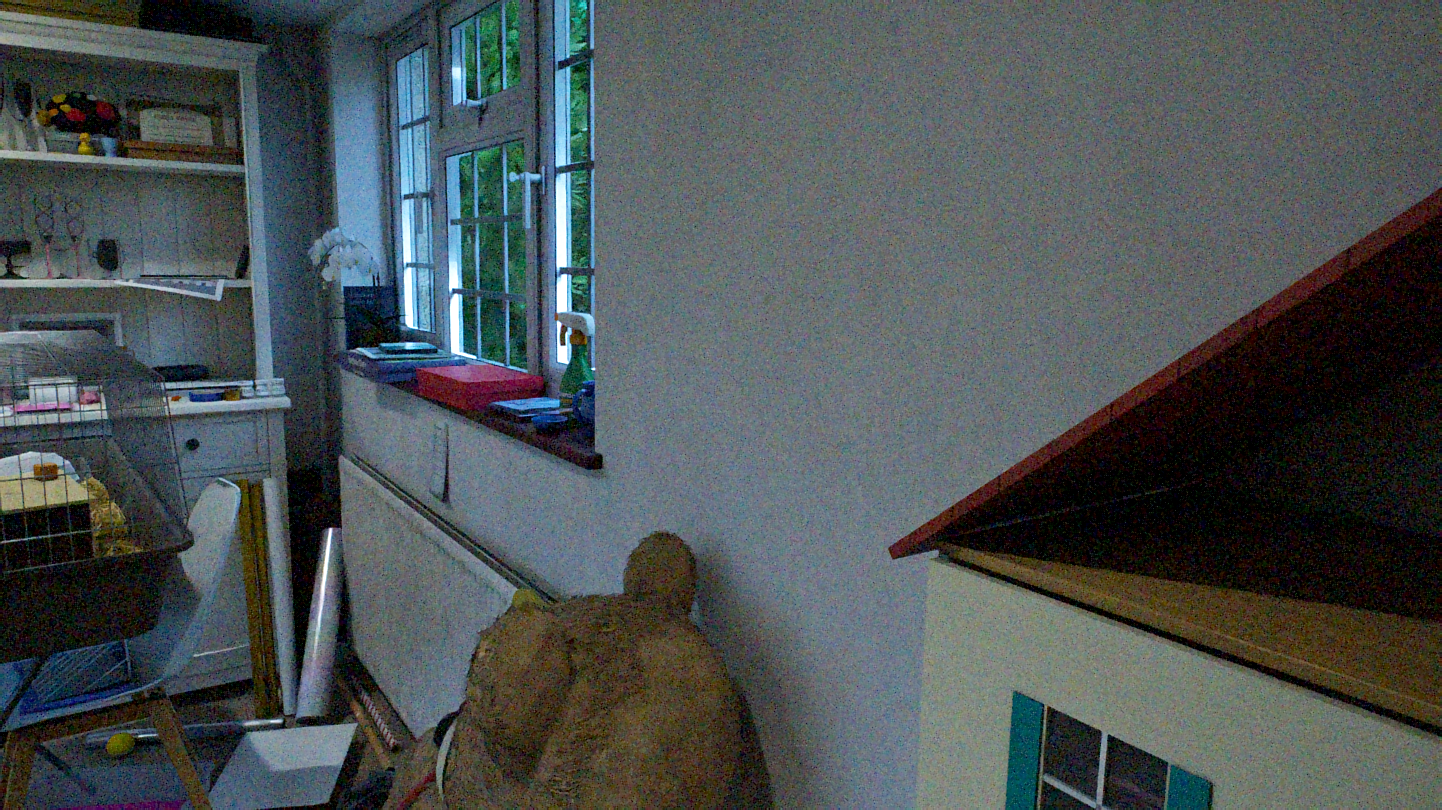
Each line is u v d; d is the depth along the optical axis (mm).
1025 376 872
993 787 508
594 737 1003
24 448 2402
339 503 3165
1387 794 350
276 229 3174
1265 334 384
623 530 1558
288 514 2904
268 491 2816
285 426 3274
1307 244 665
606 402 1576
